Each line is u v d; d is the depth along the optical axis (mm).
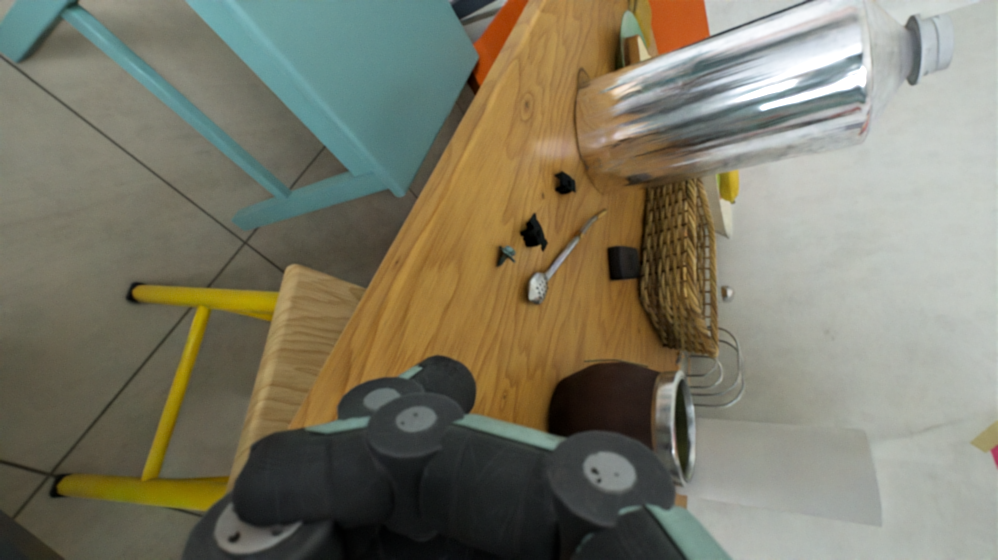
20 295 612
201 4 482
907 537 565
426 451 85
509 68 329
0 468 582
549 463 81
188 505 480
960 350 660
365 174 642
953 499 567
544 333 333
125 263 711
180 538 738
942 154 872
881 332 725
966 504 559
